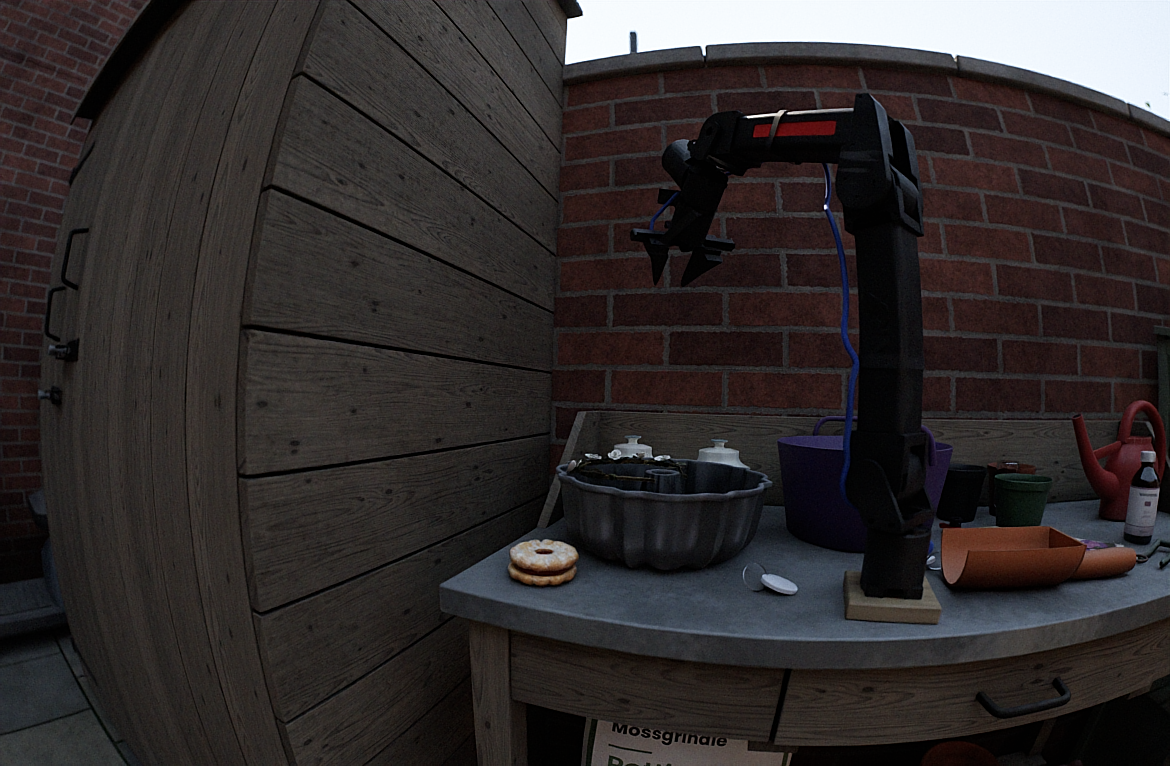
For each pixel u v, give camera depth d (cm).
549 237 89.8
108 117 68.0
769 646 30.9
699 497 42.7
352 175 40.4
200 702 37.1
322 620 37.2
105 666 58.7
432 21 48.1
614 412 86.1
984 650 24.5
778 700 32.5
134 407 41.0
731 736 33.5
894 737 27.9
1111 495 39.4
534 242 83.1
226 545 32.3
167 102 46.3
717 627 33.4
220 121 36.9
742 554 51.3
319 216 37.1
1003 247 63.8
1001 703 24.3
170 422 36.5
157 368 38.2
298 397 36.3
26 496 109.7
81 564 58.4
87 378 51.7
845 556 47.7
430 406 55.3
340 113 37.4
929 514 33.3
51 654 78.0
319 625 36.7
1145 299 48.7
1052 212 58.7
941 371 68.9
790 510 57.8
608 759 50.1
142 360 40.2
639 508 44.3
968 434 64.1
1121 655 18.8
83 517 54.6
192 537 35.2
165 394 37.1
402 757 45.0
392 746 43.7
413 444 52.1
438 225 55.1
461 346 61.6
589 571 46.6
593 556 51.4
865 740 28.8
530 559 42.3
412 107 47.6
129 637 46.7
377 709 42.5
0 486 95.8
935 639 26.3
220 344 32.8
